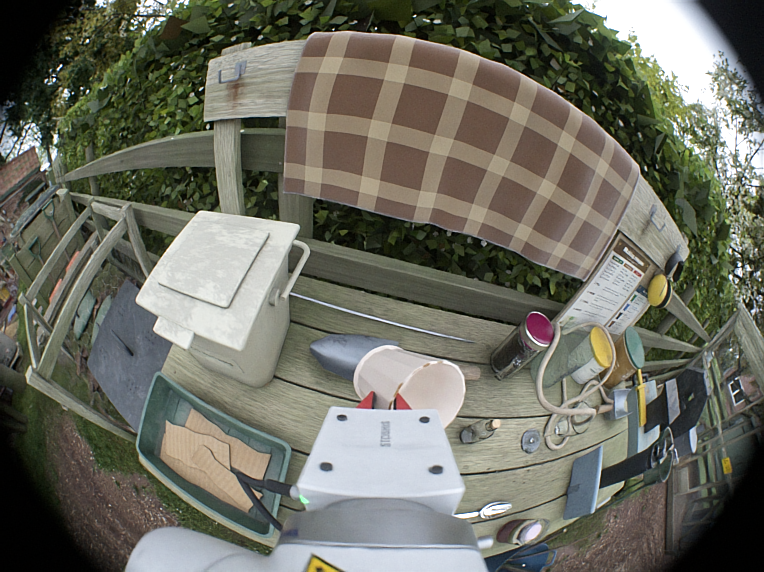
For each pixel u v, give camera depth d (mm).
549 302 632
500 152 305
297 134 328
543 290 1085
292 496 81
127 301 480
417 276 612
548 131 258
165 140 410
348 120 307
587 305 493
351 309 551
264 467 280
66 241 325
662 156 343
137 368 368
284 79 274
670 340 639
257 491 236
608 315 502
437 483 75
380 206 396
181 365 361
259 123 742
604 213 304
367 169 357
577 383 484
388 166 349
